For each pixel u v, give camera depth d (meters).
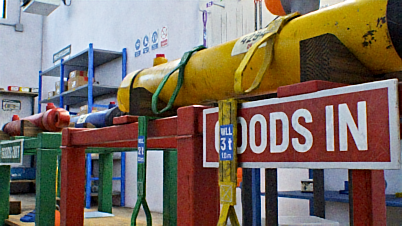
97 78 6.186
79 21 6.847
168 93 1.197
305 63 0.738
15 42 8.091
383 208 1.229
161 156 4.722
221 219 0.791
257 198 2.749
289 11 2.050
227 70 0.988
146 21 5.128
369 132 0.592
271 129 0.738
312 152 0.667
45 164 1.737
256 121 0.768
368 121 0.594
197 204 0.910
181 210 0.937
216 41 3.971
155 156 4.822
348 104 0.621
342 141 0.626
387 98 0.574
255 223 2.729
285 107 0.715
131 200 5.215
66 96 6.094
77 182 1.511
